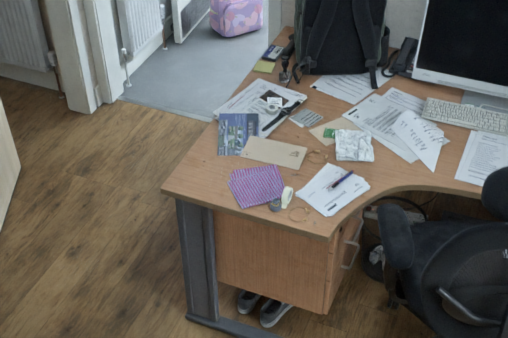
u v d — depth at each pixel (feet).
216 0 14.405
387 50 9.466
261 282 8.469
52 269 10.074
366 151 8.193
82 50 12.116
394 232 7.336
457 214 10.301
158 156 11.971
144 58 14.226
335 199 7.613
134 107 13.053
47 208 11.027
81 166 11.788
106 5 12.135
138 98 13.271
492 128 8.474
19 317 9.437
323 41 8.974
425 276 6.777
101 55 12.447
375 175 7.924
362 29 8.892
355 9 8.720
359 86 9.262
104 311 9.502
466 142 8.360
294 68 9.518
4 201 10.857
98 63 12.600
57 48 12.144
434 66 8.839
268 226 7.787
